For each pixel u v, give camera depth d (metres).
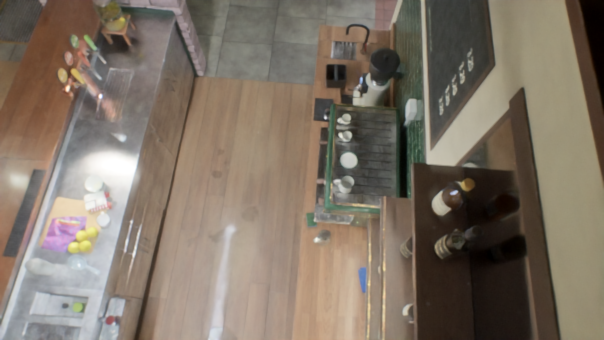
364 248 2.687
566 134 0.955
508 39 1.289
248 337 3.303
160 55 3.258
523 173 1.117
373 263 2.256
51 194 2.806
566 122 0.958
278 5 4.652
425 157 2.088
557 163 0.980
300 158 3.911
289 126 4.041
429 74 2.144
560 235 0.946
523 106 1.147
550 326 0.942
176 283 3.458
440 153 1.871
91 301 2.543
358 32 3.366
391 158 2.452
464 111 1.615
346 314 2.530
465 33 1.661
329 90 3.149
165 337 3.297
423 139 2.169
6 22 4.498
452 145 1.720
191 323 3.339
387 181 2.395
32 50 3.038
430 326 1.350
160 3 3.313
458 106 1.672
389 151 2.469
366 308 2.166
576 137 0.918
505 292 1.170
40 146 2.740
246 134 4.002
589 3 0.896
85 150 2.935
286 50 4.392
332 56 3.273
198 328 3.325
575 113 0.928
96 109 3.064
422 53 2.336
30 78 2.945
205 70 4.254
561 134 0.974
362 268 2.625
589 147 0.872
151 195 3.291
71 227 2.694
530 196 1.072
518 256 1.116
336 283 2.600
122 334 2.705
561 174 0.961
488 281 1.281
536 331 1.003
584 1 0.899
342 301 2.559
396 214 1.950
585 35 0.864
